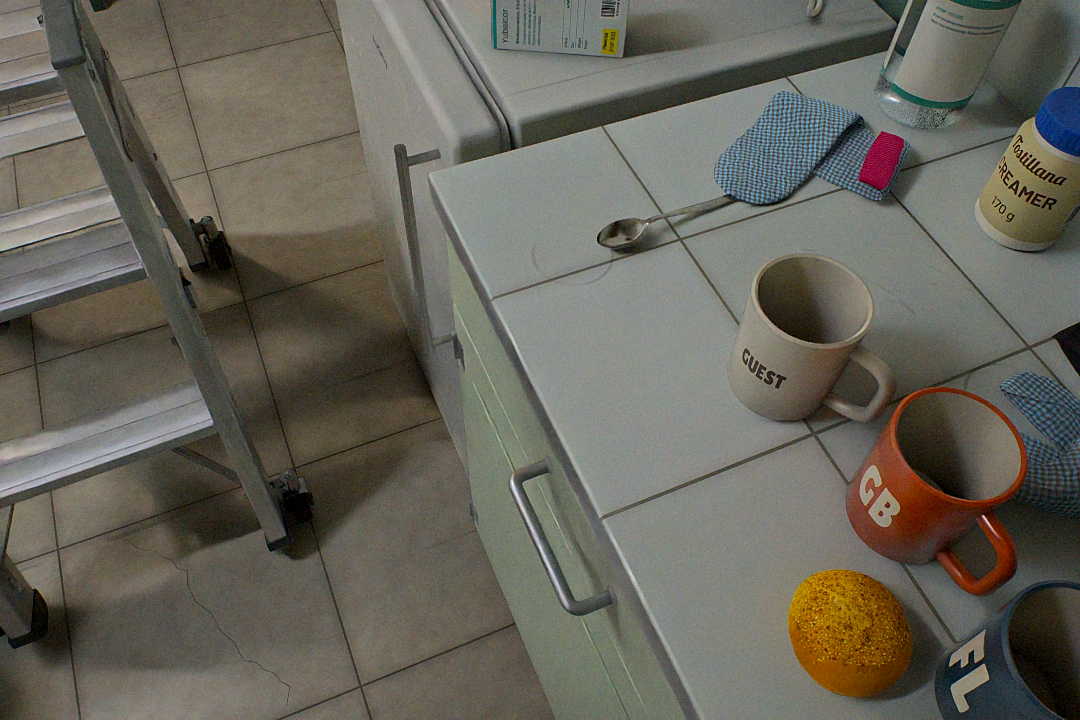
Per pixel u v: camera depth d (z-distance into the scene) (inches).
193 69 83.03
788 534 22.34
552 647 38.77
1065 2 29.02
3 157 45.86
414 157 32.80
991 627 17.80
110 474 58.38
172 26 86.90
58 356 63.74
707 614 21.10
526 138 31.98
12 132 46.91
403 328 65.94
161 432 47.28
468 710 50.36
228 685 50.78
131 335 64.98
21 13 38.63
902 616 20.07
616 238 27.92
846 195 29.44
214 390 46.34
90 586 53.93
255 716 49.84
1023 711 16.78
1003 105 32.45
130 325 65.51
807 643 19.84
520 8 32.00
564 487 27.03
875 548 21.85
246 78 82.39
